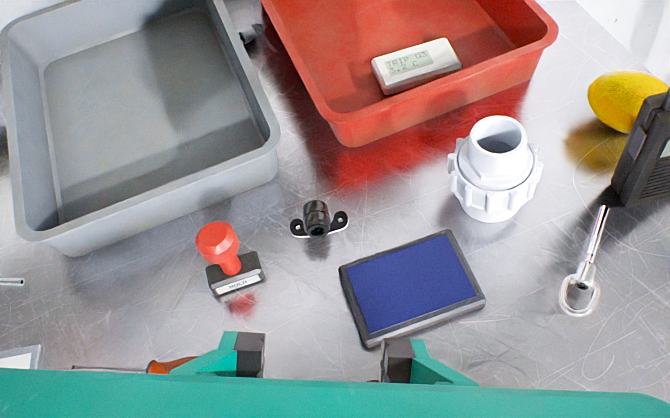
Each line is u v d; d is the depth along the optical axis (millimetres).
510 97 635
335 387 157
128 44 757
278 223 583
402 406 151
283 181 611
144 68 728
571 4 703
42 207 589
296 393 153
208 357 185
